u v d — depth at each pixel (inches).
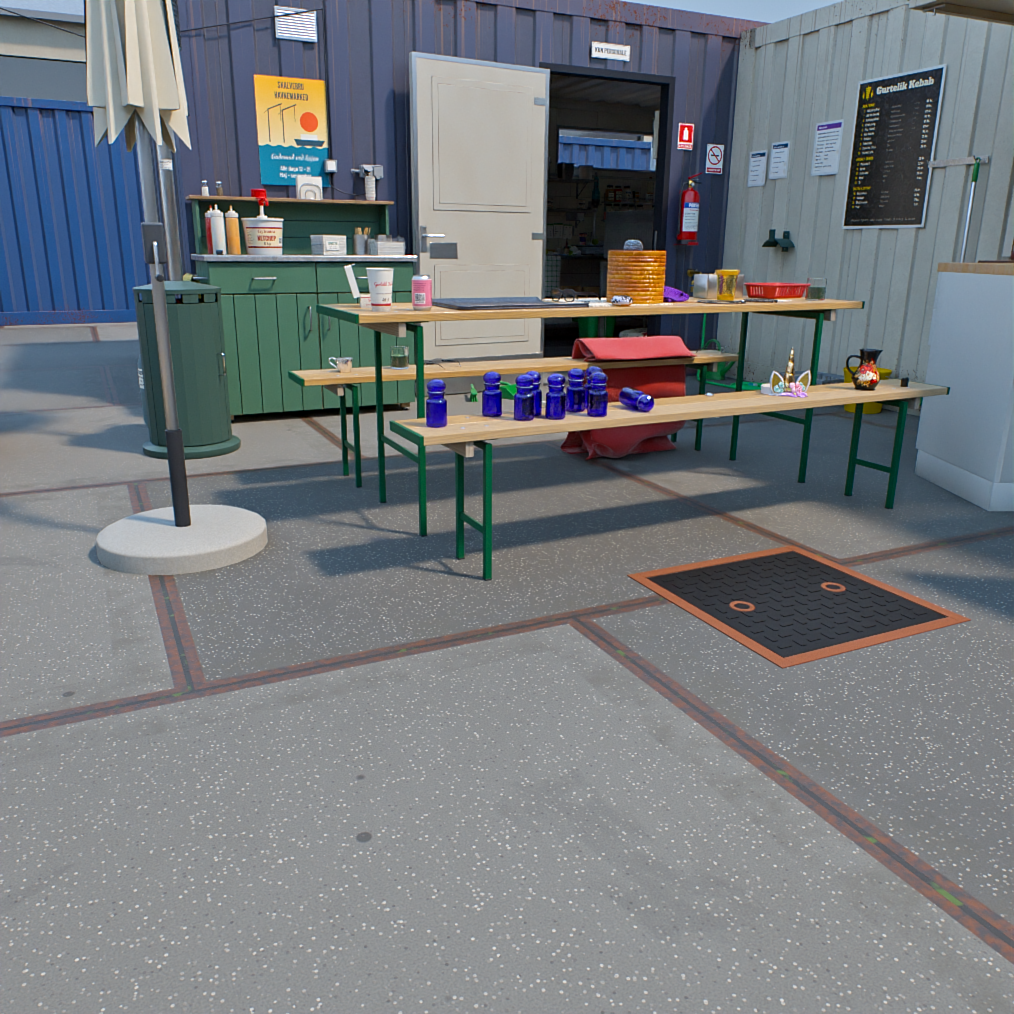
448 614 94.06
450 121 212.97
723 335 269.15
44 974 47.33
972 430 137.19
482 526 103.08
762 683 79.73
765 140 244.02
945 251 197.62
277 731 71.16
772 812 61.49
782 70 236.04
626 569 107.68
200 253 194.44
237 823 59.82
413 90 206.53
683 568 107.85
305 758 67.46
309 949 49.17
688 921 51.46
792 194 238.03
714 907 52.57
